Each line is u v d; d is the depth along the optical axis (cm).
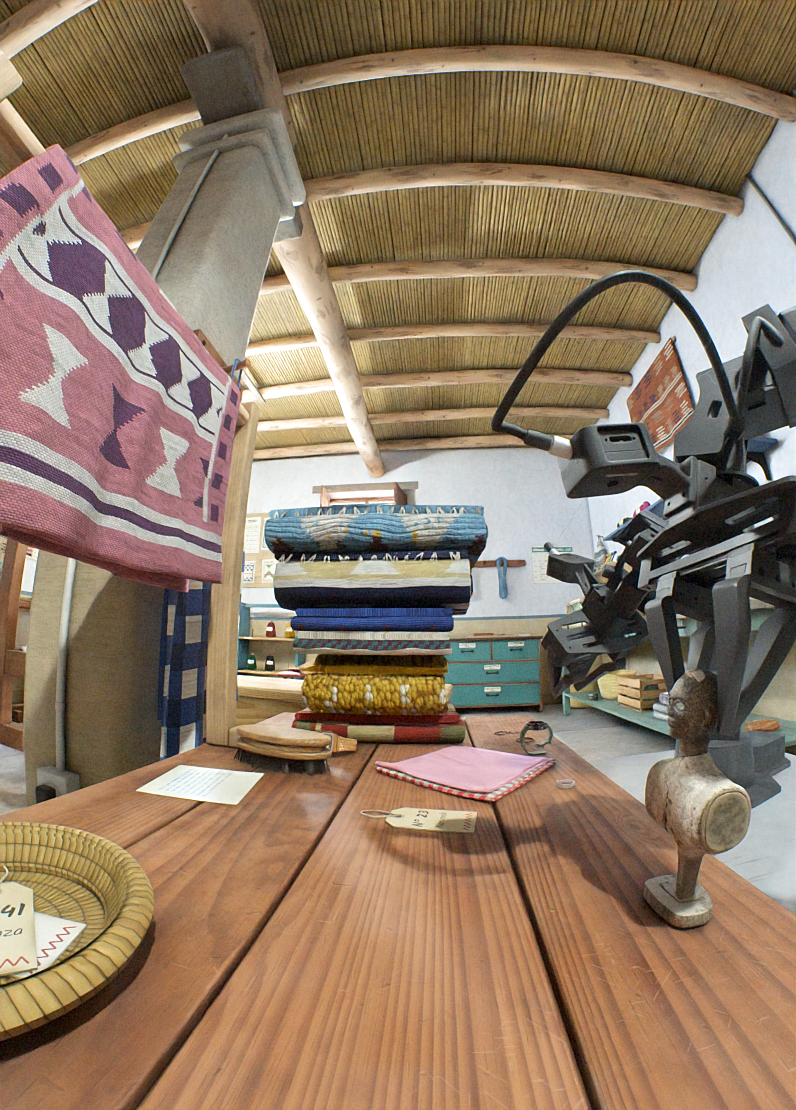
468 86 112.7
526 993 11.9
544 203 168.8
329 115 126.2
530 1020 10.3
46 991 6.9
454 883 21.8
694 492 19.4
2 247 17.4
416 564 64.4
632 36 80.3
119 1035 7.8
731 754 44.9
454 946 15.6
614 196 158.0
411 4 80.4
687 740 17.3
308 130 133.0
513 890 20.5
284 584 65.2
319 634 62.7
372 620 62.2
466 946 15.6
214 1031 9.2
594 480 20.7
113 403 32.8
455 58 96.6
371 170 150.3
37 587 62.6
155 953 12.8
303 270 181.7
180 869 21.0
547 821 30.2
